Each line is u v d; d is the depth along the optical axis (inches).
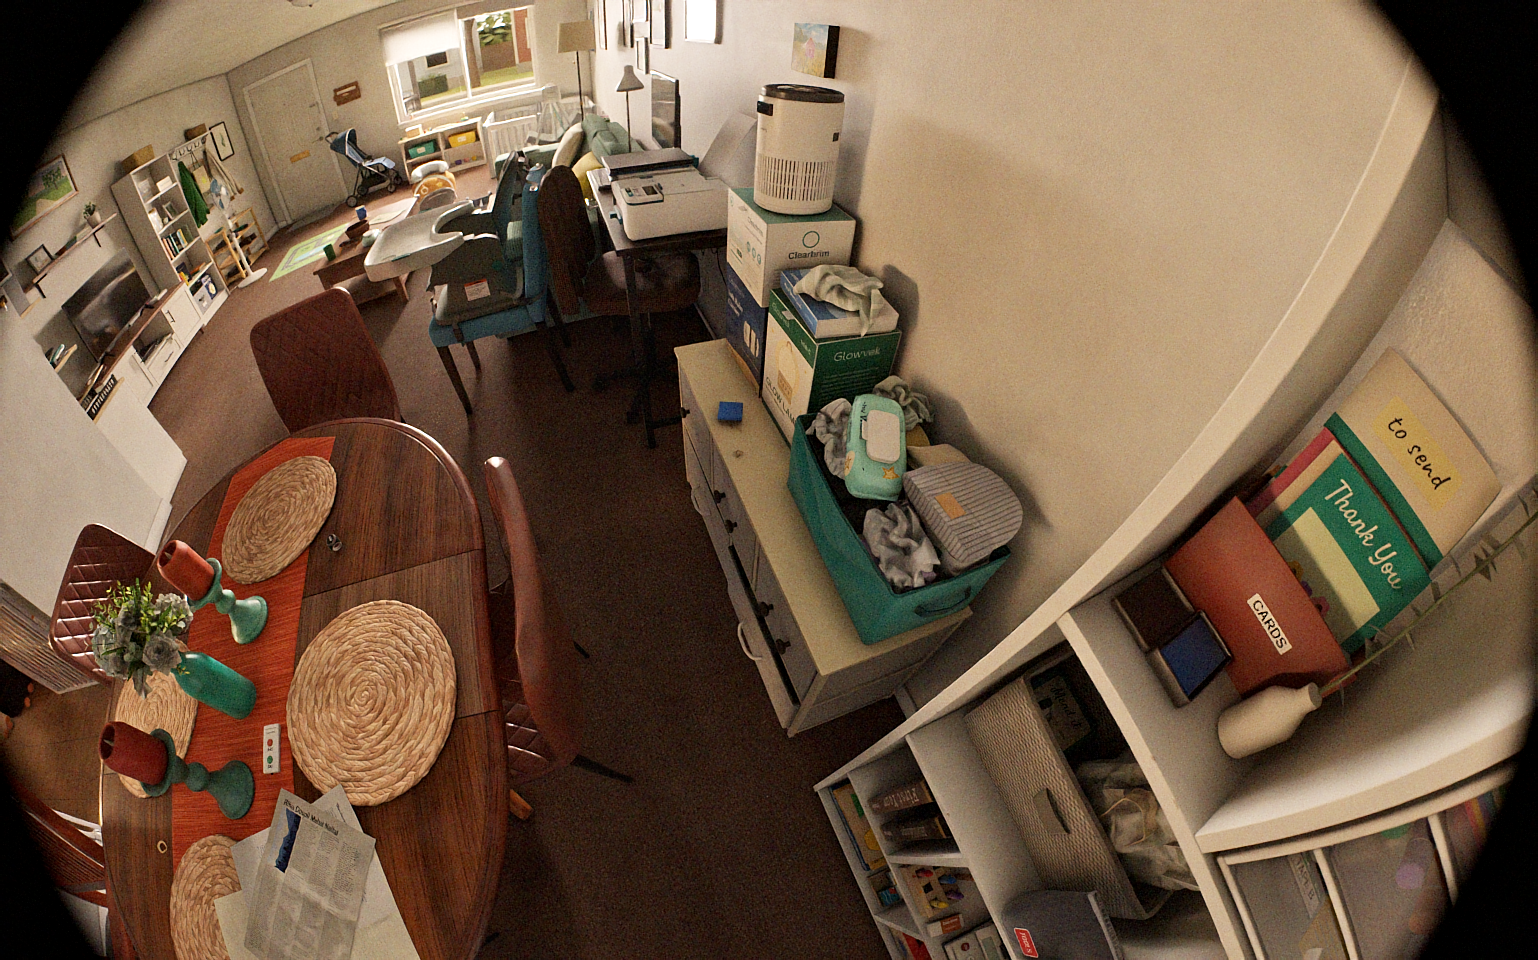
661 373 83.90
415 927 17.28
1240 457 8.51
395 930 16.86
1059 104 17.99
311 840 18.63
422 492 34.69
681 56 66.41
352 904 17.04
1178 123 12.96
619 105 133.00
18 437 23.08
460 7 133.97
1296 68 6.99
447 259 59.77
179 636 24.07
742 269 44.08
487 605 29.87
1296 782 6.61
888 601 29.95
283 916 14.97
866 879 42.57
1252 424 6.77
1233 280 13.88
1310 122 7.74
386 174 173.73
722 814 47.89
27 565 24.17
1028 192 22.53
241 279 133.06
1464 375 5.57
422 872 19.29
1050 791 18.24
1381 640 8.00
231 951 12.14
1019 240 24.55
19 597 21.87
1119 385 21.52
